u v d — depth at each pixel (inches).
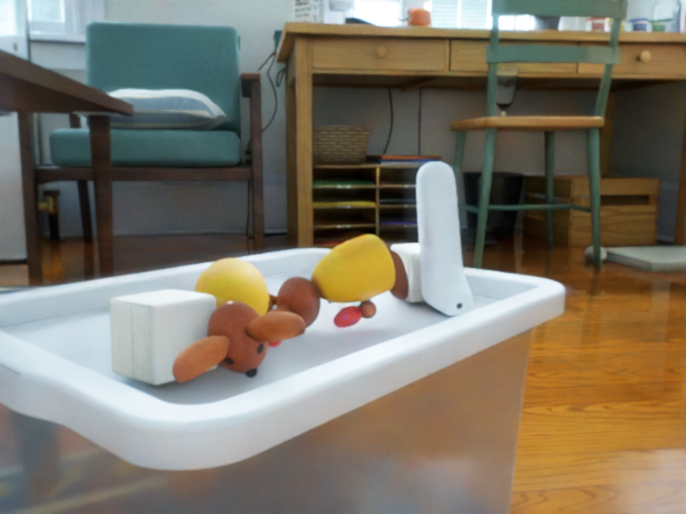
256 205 75.87
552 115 114.29
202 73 91.76
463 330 17.51
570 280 69.83
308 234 83.25
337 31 78.55
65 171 72.94
